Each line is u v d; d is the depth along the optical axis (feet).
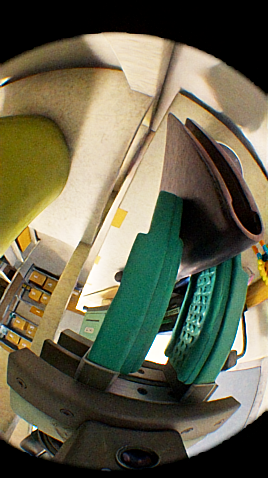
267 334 0.447
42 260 7.797
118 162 0.526
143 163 0.529
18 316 6.121
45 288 8.170
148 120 0.695
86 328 1.608
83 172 0.597
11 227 0.358
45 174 0.413
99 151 0.496
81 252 0.977
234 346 0.823
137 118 0.337
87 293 2.076
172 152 0.187
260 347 0.442
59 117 0.350
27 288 7.578
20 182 0.305
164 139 0.405
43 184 0.433
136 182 0.618
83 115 0.348
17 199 0.325
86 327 1.624
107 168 0.561
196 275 0.177
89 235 0.963
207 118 0.237
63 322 8.212
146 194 0.657
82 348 0.176
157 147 0.447
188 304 0.165
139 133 1.086
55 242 5.896
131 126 0.373
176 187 0.182
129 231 0.891
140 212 0.756
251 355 0.495
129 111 0.315
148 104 0.269
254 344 0.553
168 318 1.398
